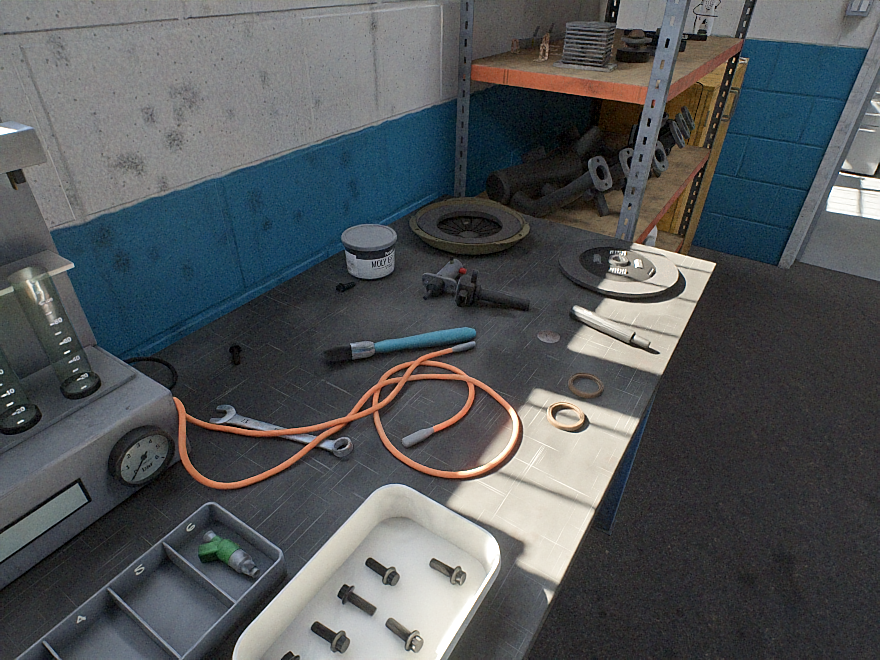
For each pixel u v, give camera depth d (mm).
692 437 1961
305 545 589
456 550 583
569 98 2079
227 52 834
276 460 687
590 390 808
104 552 577
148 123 768
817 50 2537
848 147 2756
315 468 677
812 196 2814
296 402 776
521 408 774
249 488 650
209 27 798
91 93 694
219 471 670
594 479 670
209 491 645
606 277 1061
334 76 1035
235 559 550
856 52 2464
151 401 612
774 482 1797
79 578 552
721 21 2687
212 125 853
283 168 1004
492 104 1589
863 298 2799
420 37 1212
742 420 2038
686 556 1568
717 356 2365
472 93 1481
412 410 766
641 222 1476
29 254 594
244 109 893
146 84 748
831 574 1528
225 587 544
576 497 648
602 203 1410
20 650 494
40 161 491
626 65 1330
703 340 2463
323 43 986
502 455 690
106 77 703
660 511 1695
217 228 925
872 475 1828
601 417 761
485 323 951
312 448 704
